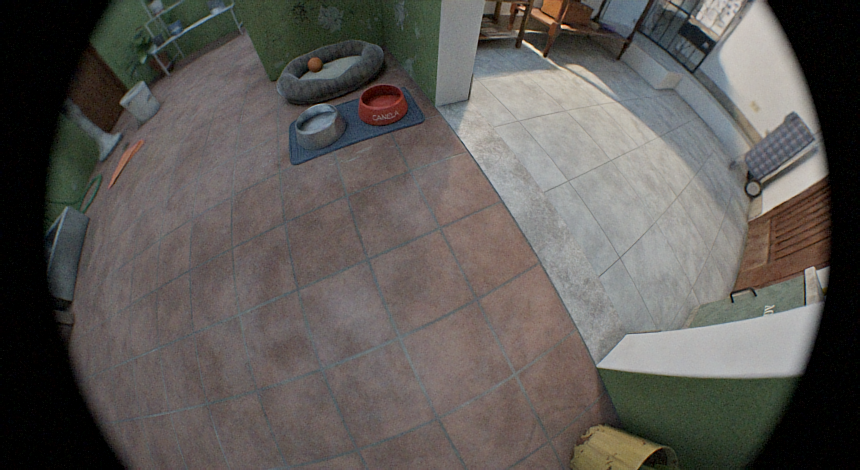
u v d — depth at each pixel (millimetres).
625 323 489
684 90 1242
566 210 631
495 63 986
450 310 498
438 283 523
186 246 502
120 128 813
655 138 876
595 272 551
